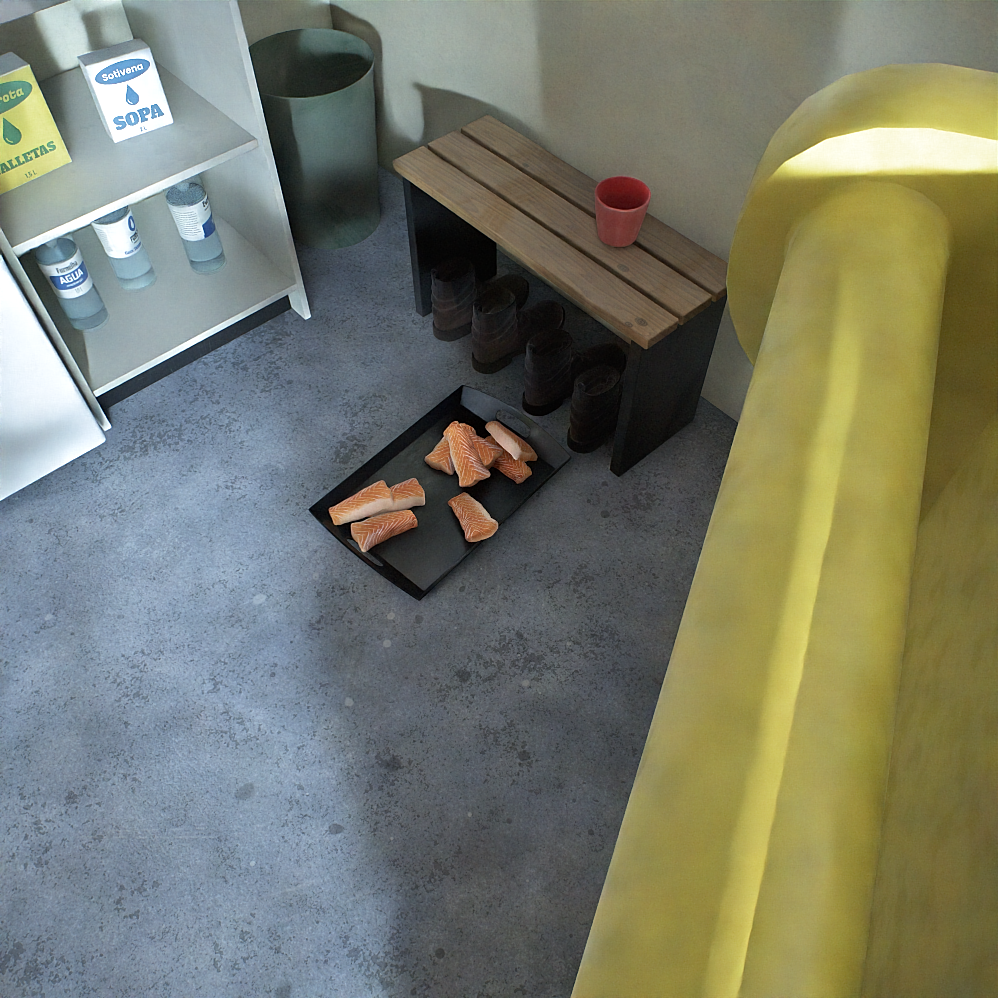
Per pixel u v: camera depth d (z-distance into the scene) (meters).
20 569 1.728
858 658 0.242
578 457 1.899
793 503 0.272
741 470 0.299
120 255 1.948
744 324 0.451
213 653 1.622
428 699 1.569
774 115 1.446
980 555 0.397
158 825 1.437
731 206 1.626
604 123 1.757
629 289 1.588
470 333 2.127
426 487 1.846
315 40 2.133
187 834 1.429
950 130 0.341
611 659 1.616
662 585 1.710
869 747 0.232
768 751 0.223
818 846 0.211
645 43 1.565
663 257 1.643
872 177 0.366
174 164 1.712
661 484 1.856
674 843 0.217
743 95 1.470
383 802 1.461
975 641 0.371
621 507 1.821
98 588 1.703
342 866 1.400
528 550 1.757
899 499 0.279
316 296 2.206
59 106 1.840
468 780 1.483
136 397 2.001
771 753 0.223
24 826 1.434
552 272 1.616
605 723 1.543
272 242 2.029
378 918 1.355
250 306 2.010
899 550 0.271
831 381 0.302
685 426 1.952
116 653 1.621
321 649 1.627
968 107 0.350
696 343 1.700
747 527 0.275
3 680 1.588
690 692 0.247
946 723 0.376
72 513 1.809
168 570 1.728
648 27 1.541
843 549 0.260
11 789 1.470
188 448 1.912
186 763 1.499
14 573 1.723
